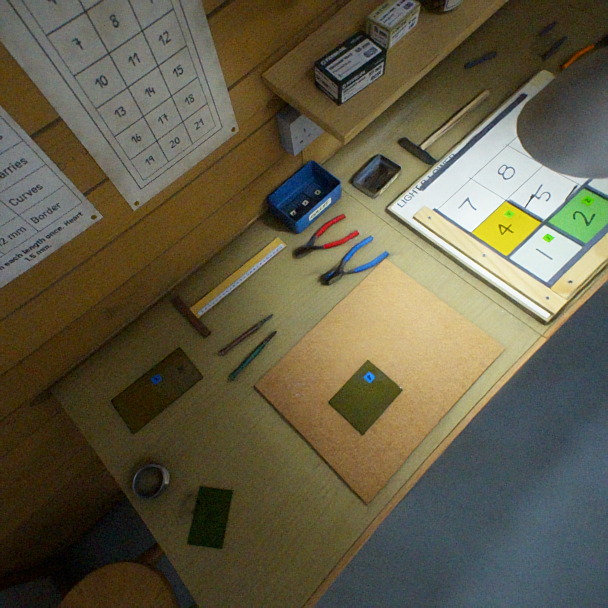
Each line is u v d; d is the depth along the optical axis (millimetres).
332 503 818
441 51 766
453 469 1646
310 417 874
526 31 1222
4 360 818
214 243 1017
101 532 1676
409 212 1025
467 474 1637
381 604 1516
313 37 808
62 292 799
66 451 1183
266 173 982
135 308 973
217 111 770
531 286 916
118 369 957
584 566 1518
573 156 554
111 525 1681
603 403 1697
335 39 801
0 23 504
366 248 1019
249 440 874
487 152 1069
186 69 679
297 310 973
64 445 1156
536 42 1205
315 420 871
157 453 881
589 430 1665
